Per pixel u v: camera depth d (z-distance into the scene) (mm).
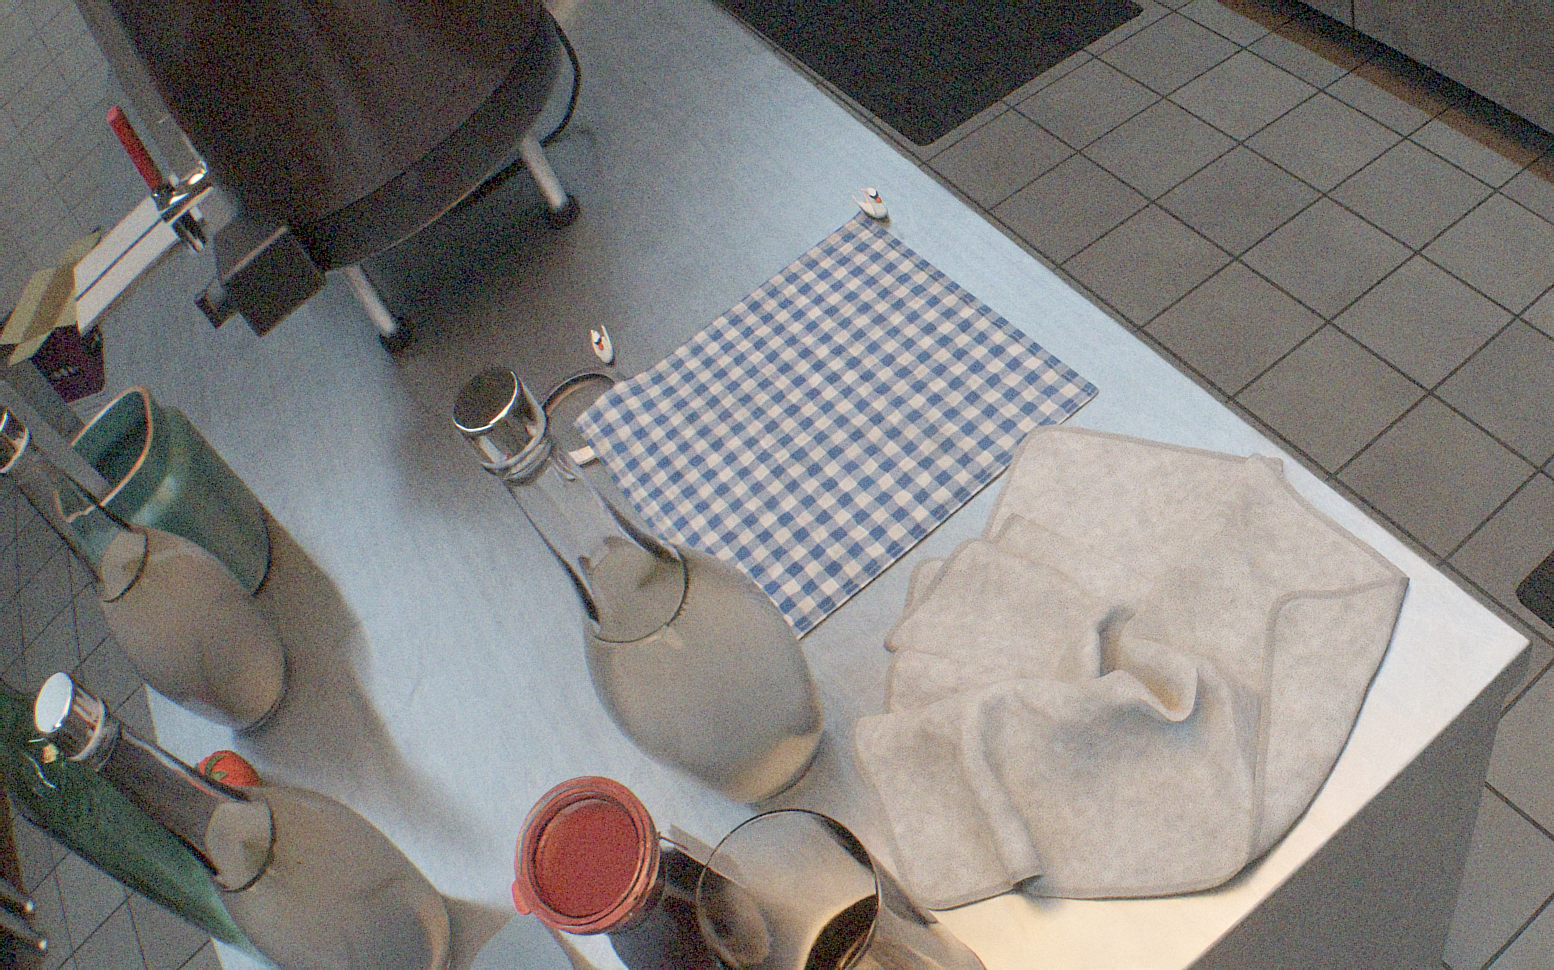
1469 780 722
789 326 784
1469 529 1726
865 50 2508
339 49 612
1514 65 1976
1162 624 620
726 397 750
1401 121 2252
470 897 551
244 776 556
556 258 849
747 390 752
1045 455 708
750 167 889
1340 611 634
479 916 544
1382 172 2171
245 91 587
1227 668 615
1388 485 1779
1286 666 618
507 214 888
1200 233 2104
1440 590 644
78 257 1926
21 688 1616
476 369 786
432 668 638
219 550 634
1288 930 630
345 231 690
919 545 678
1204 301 2010
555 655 643
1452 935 1387
